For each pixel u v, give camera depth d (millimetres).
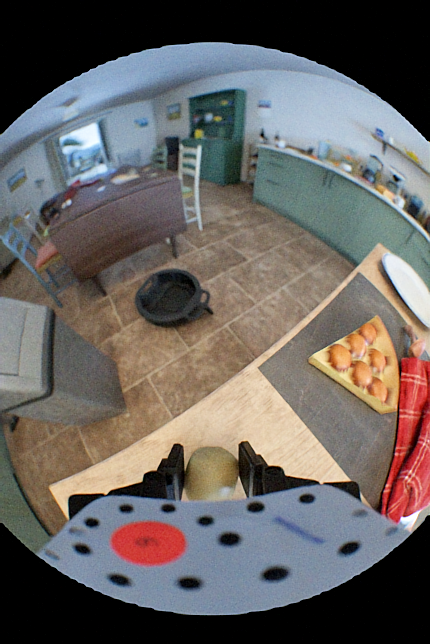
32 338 404
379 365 142
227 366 1069
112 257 1064
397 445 107
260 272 1462
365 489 94
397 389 123
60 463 704
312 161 1121
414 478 54
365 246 1298
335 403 148
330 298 215
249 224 1872
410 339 169
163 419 915
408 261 933
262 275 1444
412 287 231
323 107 654
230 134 1984
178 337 1166
